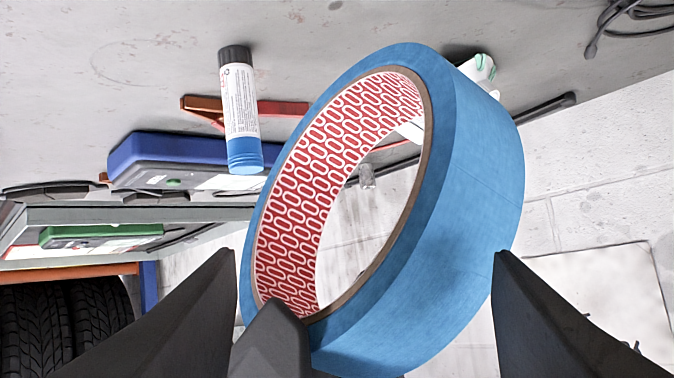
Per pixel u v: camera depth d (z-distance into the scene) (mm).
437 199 102
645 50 485
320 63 418
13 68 360
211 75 413
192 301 80
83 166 607
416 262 102
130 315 1605
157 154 513
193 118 501
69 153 554
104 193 750
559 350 68
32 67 362
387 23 368
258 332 116
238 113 358
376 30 376
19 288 1510
